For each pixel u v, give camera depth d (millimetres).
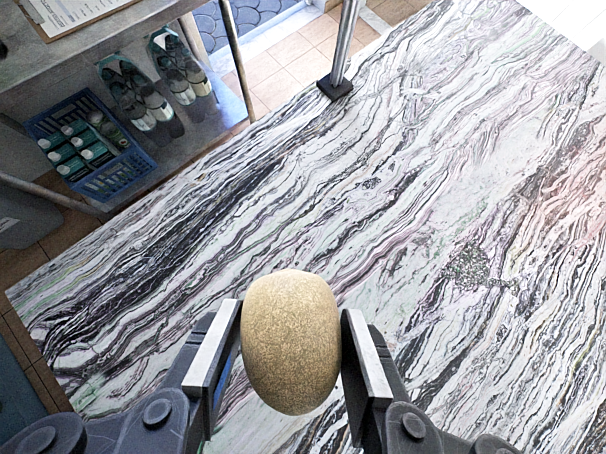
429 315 402
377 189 456
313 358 69
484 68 549
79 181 919
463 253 433
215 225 421
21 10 580
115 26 605
